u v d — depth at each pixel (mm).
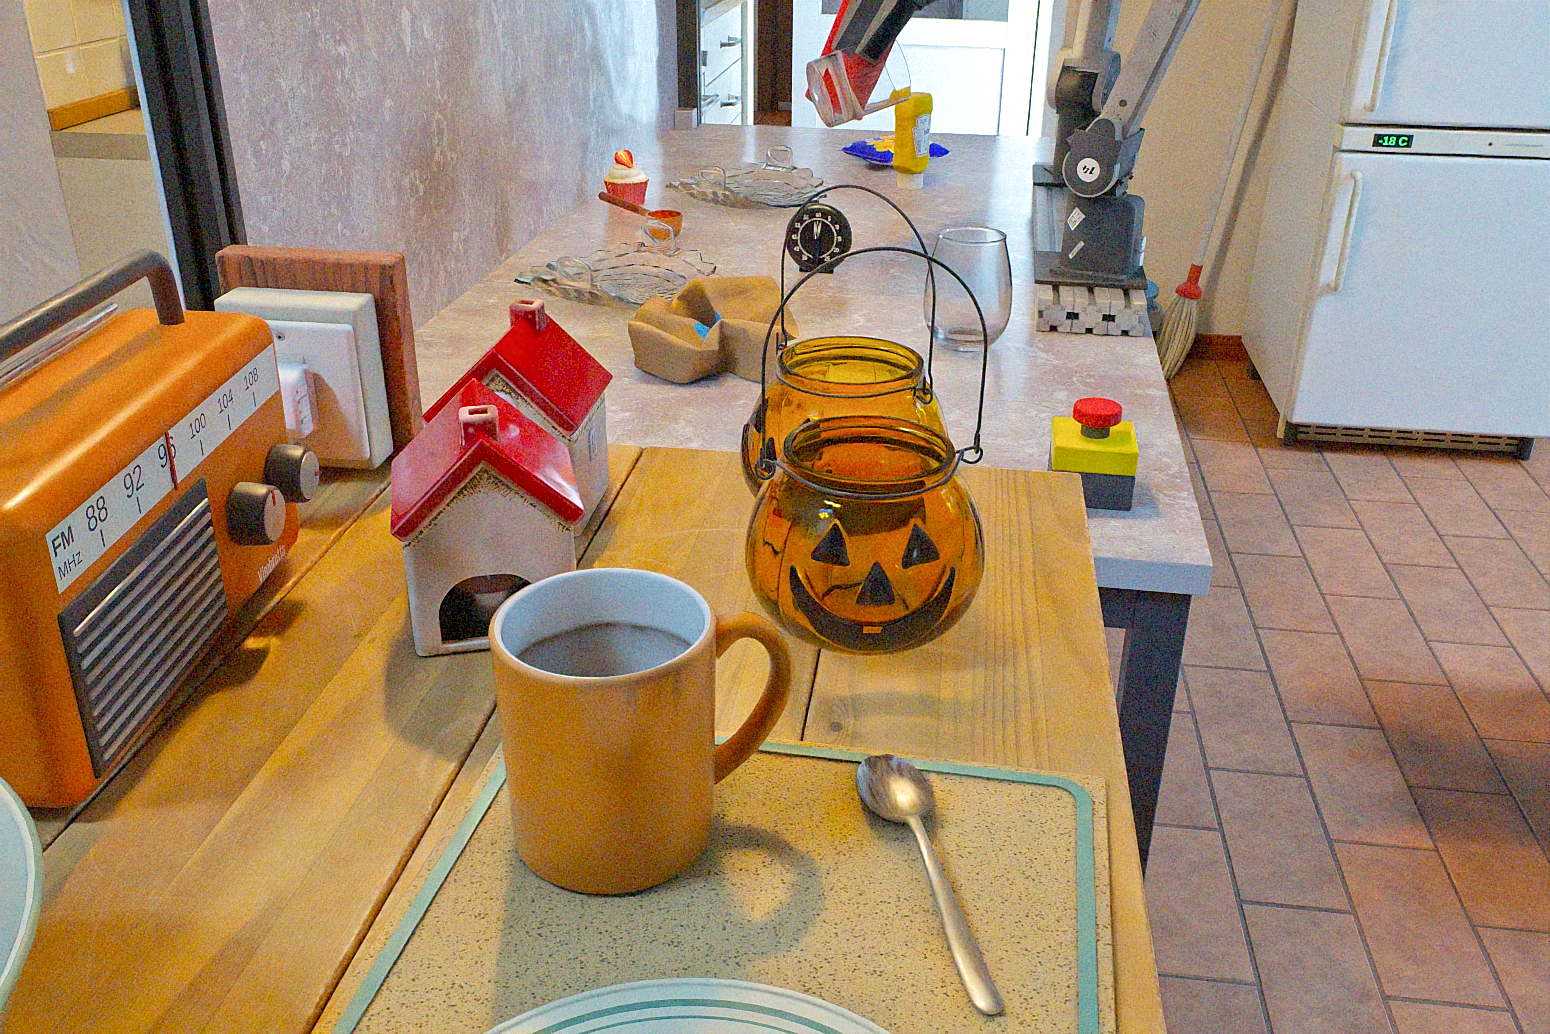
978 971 452
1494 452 3219
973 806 535
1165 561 1047
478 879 494
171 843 515
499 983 448
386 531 752
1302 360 3070
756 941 467
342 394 785
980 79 5053
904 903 485
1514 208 2866
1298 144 3216
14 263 1984
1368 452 3212
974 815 530
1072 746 578
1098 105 1997
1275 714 2225
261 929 475
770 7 7081
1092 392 1374
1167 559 1050
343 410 790
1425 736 2174
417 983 448
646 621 516
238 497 627
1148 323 1579
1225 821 1977
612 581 511
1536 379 3017
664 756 464
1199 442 3254
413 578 615
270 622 663
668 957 460
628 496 796
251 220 1170
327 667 627
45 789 512
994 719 595
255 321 662
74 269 1975
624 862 478
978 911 481
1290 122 3311
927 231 1951
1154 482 1179
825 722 592
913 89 5125
